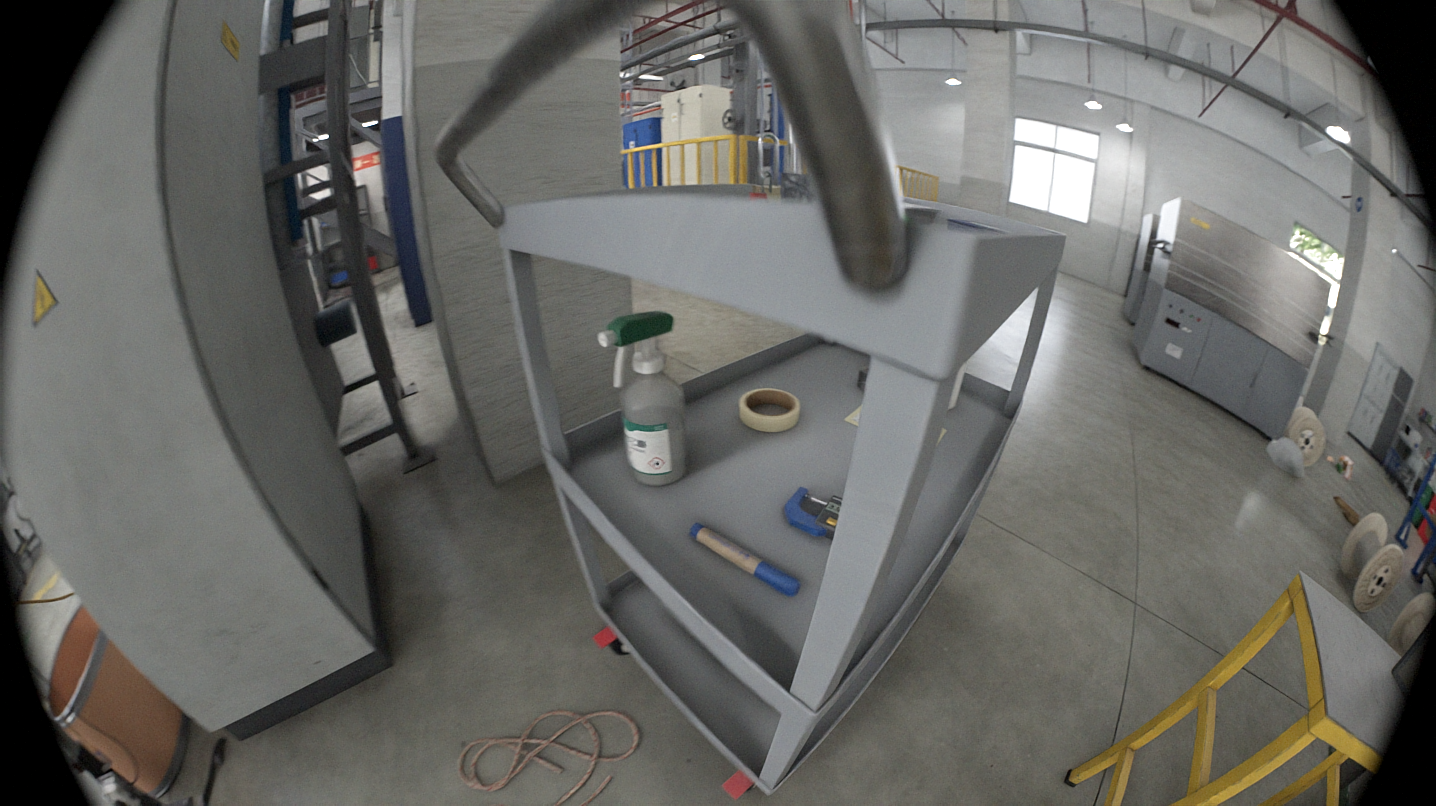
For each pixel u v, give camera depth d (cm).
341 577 58.9
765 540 45.1
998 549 97.6
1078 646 68.1
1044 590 83.8
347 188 89.4
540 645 77.4
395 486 117.0
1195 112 250.7
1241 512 87.4
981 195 435.0
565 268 111.8
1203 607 62.5
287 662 42.8
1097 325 306.6
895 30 595.5
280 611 41.6
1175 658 54.7
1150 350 209.0
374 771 44.3
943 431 62.9
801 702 26.1
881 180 8.4
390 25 284.5
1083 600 78.5
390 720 54.9
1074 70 393.7
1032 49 429.4
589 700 68.1
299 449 59.8
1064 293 420.3
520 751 56.6
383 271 617.9
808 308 14.0
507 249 38.1
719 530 46.4
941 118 648.1
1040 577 87.5
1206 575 70.9
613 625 65.7
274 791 28.3
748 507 49.5
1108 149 430.7
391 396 116.2
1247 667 39.2
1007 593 85.2
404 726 54.9
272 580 40.1
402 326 275.7
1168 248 178.5
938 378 11.5
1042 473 123.7
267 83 42.5
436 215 79.7
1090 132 447.3
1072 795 40.4
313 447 69.4
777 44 6.0
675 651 66.0
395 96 353.2
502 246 38.3
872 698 68.2
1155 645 60.4
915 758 56.4
